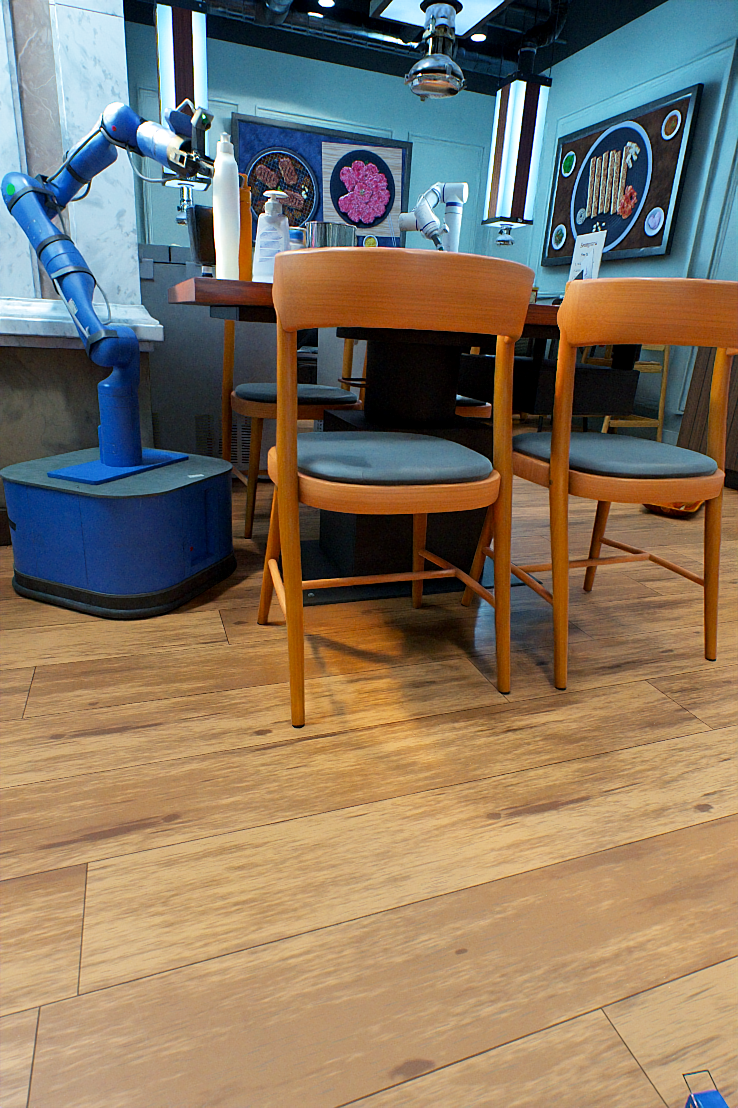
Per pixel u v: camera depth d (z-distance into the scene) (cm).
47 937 72.0
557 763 106.5
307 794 96.1
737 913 80.5
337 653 137.2
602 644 148.6
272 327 251.5
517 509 256.4
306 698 120.3
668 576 193.9
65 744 103.7
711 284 106.3
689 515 263.3
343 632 146.6
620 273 450.0
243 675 126.7
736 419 306.0
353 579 130.8
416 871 83.8
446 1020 66.0
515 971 71.5
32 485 141.9
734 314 109.7
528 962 72.6
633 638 152.5
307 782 98.6
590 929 77.1
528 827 92.4
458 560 177.8
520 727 115.6
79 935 72.5
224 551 169.4
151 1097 58.0
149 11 474.7
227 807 92.6
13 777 95.8
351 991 68.3
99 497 136.2
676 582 189.5
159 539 144.1
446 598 168.4
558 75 499.2
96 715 111.5
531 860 86.6
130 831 87.3
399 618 155.3
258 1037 63.4
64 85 157.2
